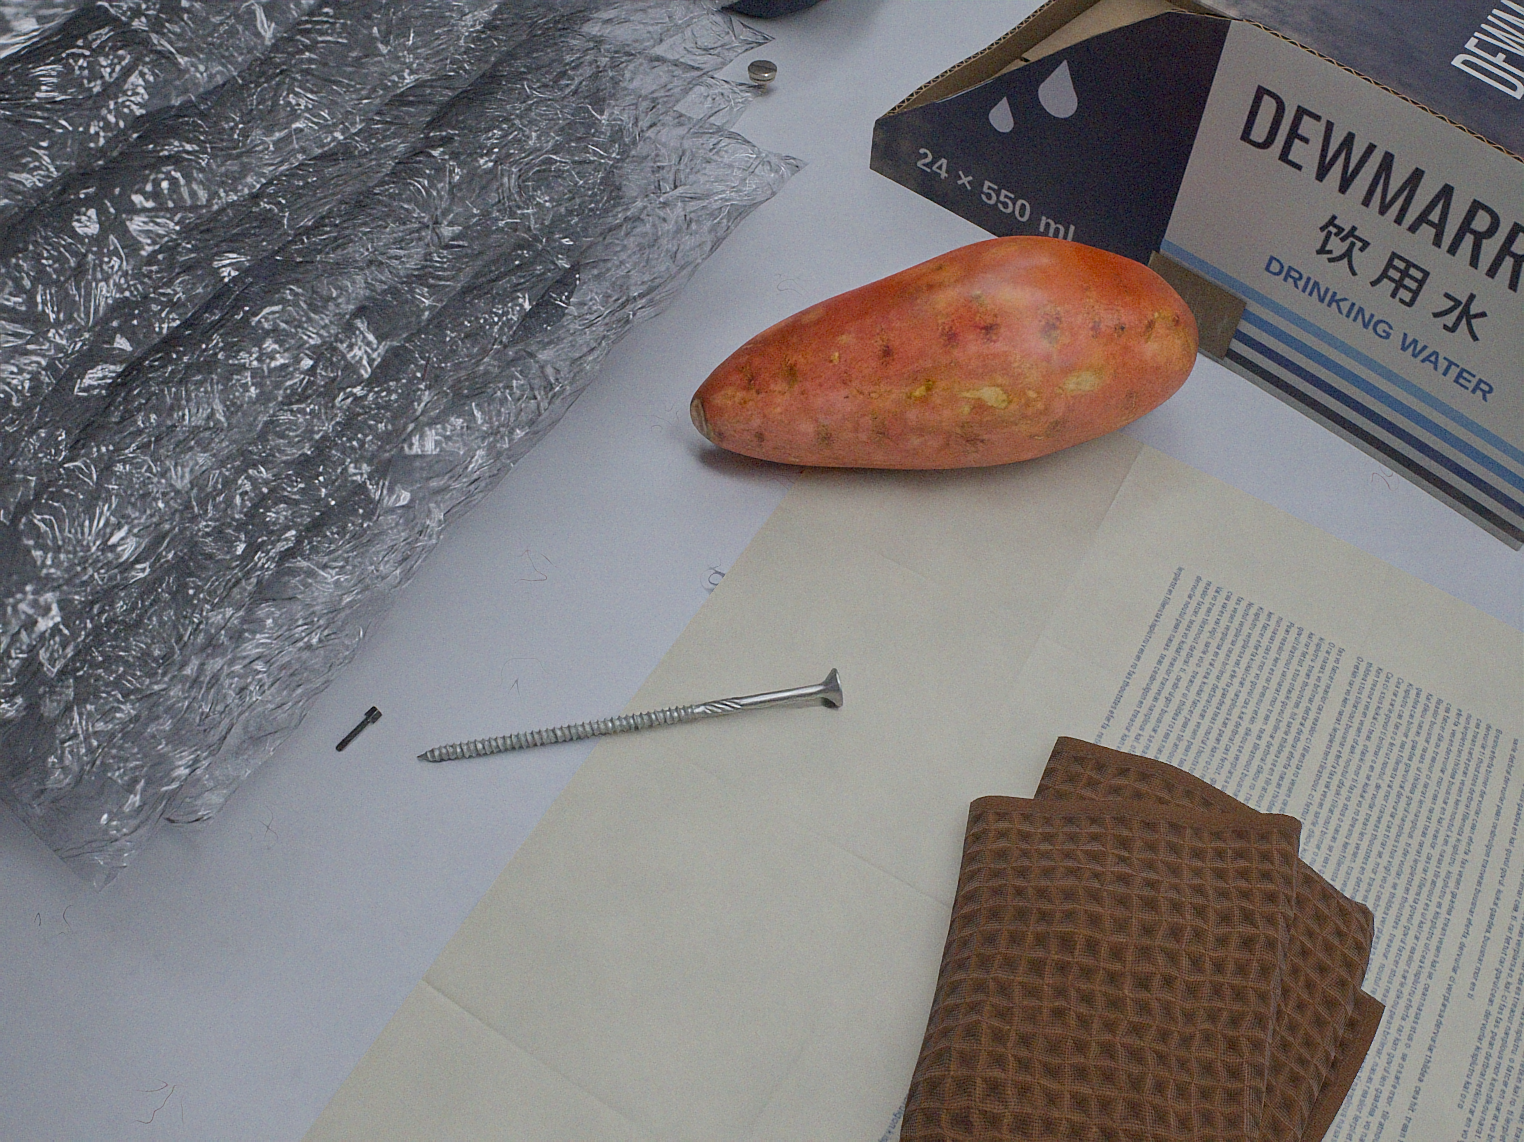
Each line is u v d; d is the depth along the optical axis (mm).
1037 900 369
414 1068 367
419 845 409
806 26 689
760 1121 361
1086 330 441
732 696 443
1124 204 520
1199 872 374
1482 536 491
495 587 468
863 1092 366
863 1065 371
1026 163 543
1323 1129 353
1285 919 364
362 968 384
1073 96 500
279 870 402
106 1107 354
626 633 457
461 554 476
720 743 433
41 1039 365
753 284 562
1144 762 409
